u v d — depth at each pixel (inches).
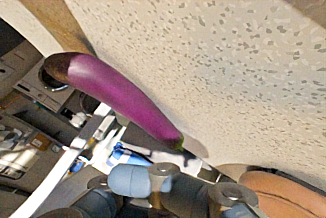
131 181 3.27
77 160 101.94
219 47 3.79
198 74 5.13
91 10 5.23
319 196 6.64
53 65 6.73
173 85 6.71
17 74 94.84
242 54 3.60
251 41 3.21
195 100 6.81
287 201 7.13
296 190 6.87
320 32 2.55
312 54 2.82
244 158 10.05
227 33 3.36
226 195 2.41
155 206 3.18
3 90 94.06
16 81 96.46
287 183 7.19
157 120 9.35
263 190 8.11
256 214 2.01
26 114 105.64
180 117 9.90
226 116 6.56
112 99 7.88
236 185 2.71
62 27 7.60
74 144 18.29
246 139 7.44
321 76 3.08
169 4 3.50
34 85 88.79
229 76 4.45
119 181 3.33
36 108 107.44
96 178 3.80
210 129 8.87
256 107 4.98
